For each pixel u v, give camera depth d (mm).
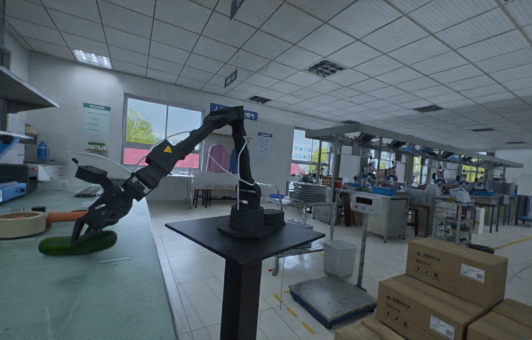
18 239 581
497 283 1276
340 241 2485
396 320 1338
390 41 2967
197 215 4465
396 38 2893
